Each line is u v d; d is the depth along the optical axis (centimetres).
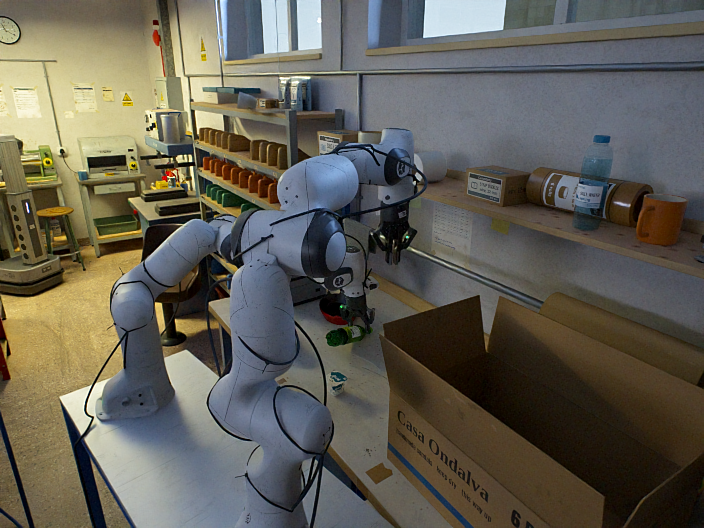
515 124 151.9
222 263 348.2
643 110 119.8
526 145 150.0
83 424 137.5
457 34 186.7
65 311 405.6
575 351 112.8
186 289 330.8
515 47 146.5
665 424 97.1
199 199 365.1
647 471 101.2
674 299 122.3
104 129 540.0
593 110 130.3
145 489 115.8
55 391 301.7
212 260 372.1
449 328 127.8
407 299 211.6
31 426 271.2
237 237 84.5
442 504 108.7
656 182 120.5
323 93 243.8
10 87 483.6
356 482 122.0
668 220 100.6
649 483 101.3
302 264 79.5
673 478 71.8
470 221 176.0
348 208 235.8
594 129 131.0
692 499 92.8
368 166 111.0
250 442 131.0
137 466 122.7
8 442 140.2
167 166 365.9
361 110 219.3
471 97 164.5
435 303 202.0
